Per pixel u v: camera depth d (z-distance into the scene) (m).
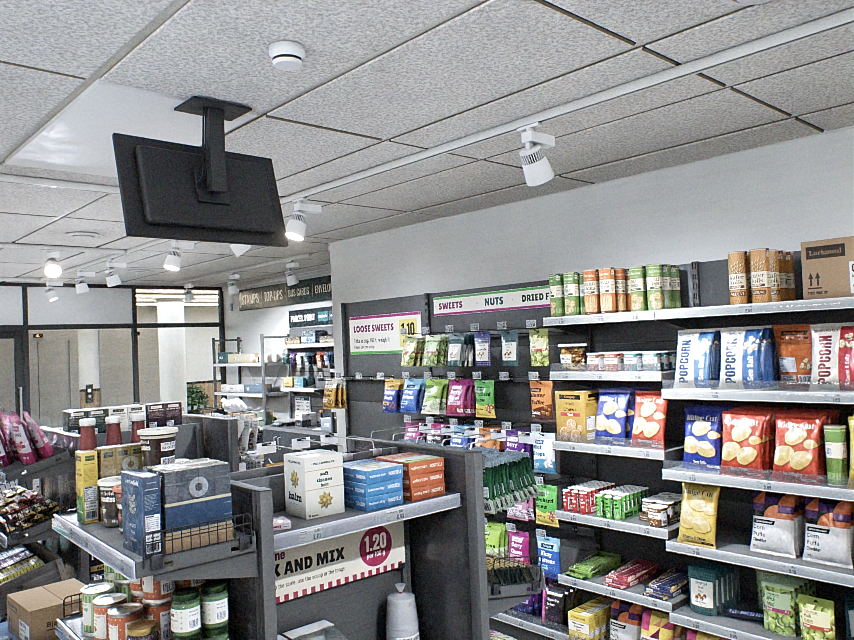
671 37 2.154
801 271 3.315
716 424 3.306
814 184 3.313
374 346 5.616
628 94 2.532
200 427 3.555
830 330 2.927
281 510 1.974
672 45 2.207
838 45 2.262
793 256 3.339
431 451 2.198
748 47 2.199
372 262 5.707
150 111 2.586
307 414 7.958
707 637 3.253
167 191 2.474
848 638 2.945
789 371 3.146
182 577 1.517
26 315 8.193
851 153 3.199
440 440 4.623
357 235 5.744
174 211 2.467
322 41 2.073
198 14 1.875
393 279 5.520
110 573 1.923
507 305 4.612
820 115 3.004
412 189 4.119
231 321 9.681
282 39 2.048
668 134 3.202
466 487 2.077
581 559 4.228
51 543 3.246
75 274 7.613
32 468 2.809
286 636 1.931
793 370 3.131
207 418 3.547
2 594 2.729
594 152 3.461
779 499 3.105
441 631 2.176
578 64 2.331
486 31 2.052
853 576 2.777
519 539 4.178
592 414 3.789
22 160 3.151
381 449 2.269
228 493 1.605
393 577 2.232
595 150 3.425
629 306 3.732
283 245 2.776
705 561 3.479
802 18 2.053
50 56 2.095
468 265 4.935
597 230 4.173
